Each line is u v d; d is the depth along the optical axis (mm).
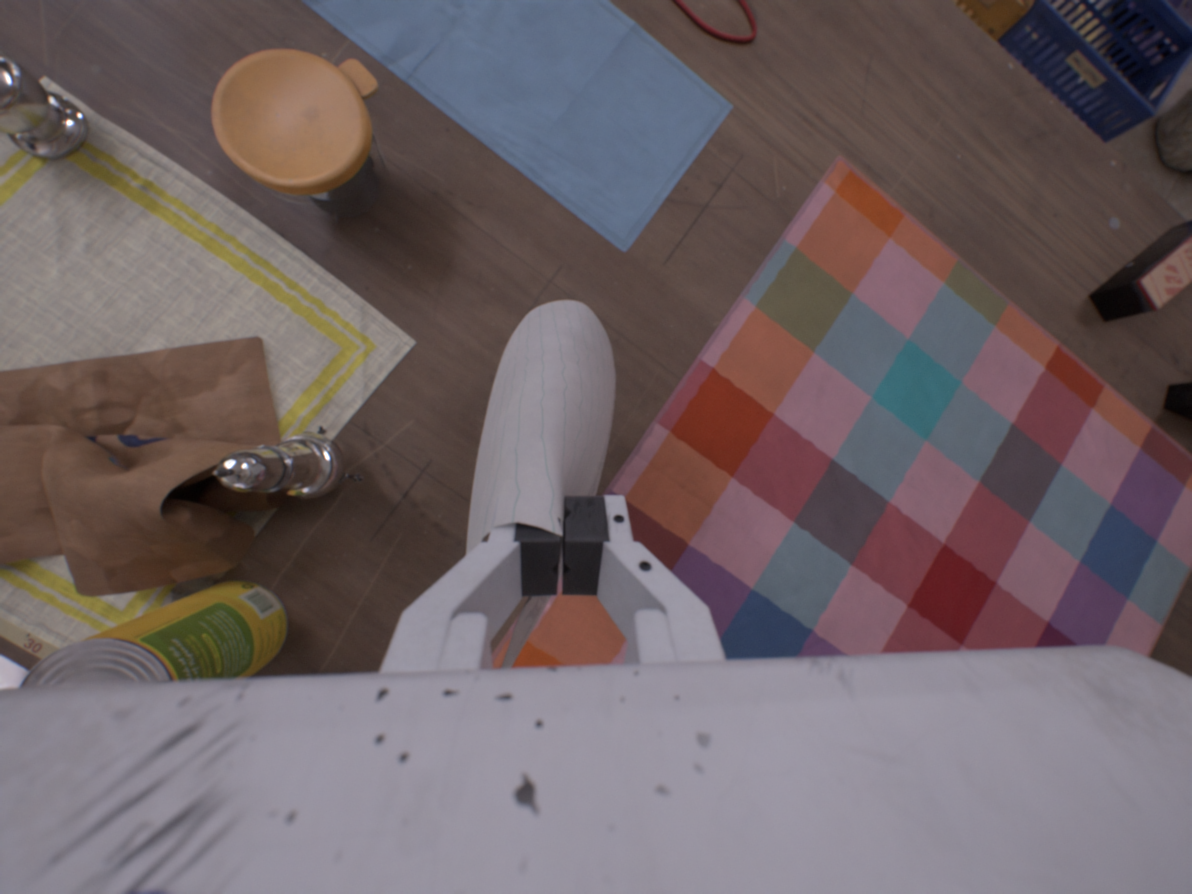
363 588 336
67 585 307
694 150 388
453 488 349
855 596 396
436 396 349
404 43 354
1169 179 1499
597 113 376
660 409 377
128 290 319
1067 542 433
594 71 376
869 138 417
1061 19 1206
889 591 402
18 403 300
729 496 382
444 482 348
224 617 278
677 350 381
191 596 289
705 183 390
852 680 56
